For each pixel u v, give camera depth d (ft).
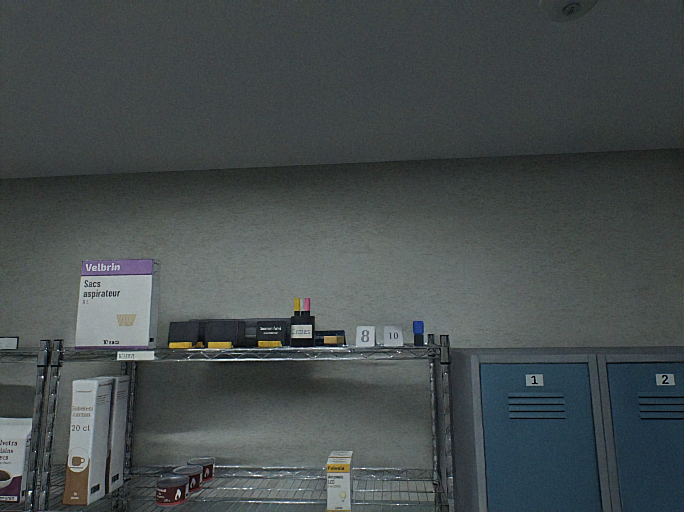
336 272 5.544
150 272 4.384
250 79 3.842
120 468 4.560
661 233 5.280
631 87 4.048
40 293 5.841
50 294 5.827
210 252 5.729
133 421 5.378
